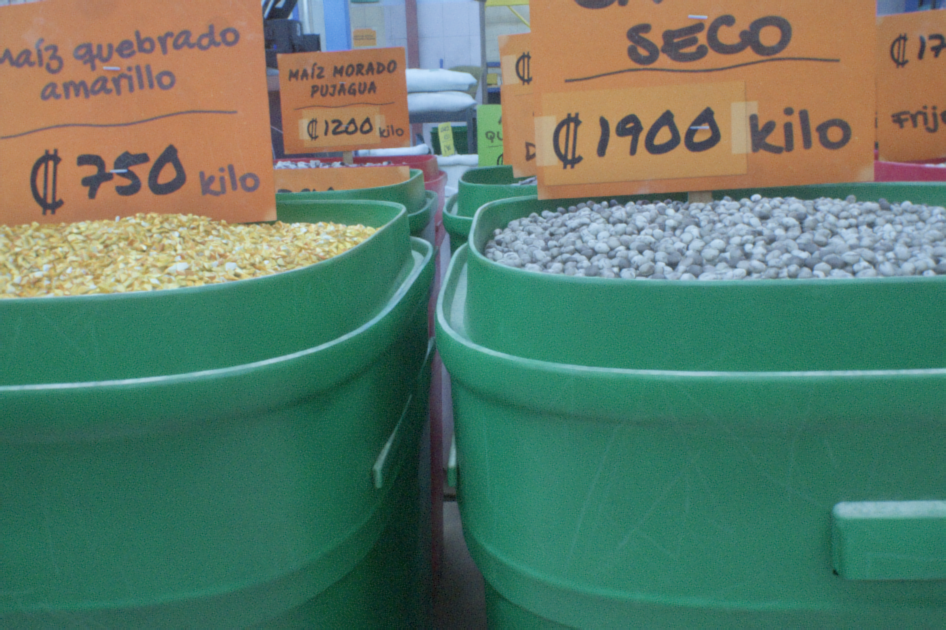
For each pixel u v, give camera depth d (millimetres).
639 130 501
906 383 227
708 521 248
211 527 268
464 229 635
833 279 237
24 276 433
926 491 241
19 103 524
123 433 250
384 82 1236
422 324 449
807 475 241
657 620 261
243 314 270
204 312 263
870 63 475
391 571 401
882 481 240
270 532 278
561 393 246
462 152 4690
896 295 236
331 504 297
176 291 259
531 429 262
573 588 267
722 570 252
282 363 264
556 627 290
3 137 526
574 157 510
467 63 6168
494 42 9600
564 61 503
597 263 344
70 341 254
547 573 272
